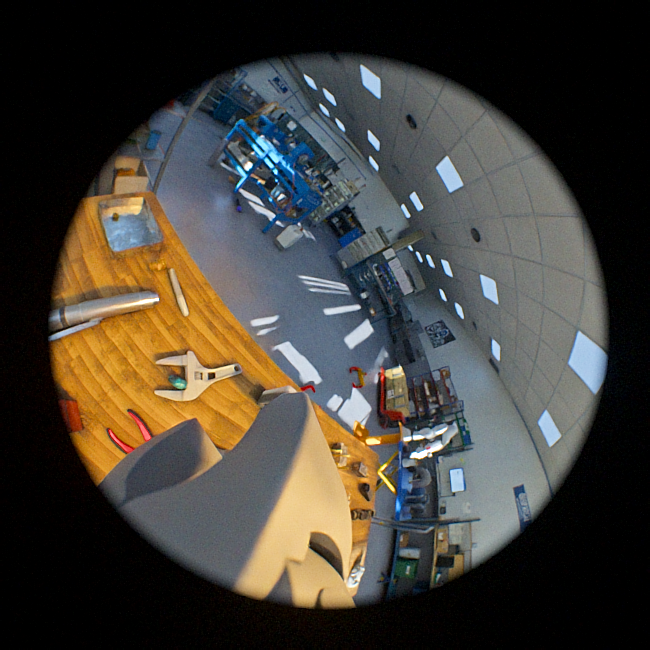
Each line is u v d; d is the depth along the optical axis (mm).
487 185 1036
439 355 5063
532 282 1121
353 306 4272
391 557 1152
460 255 2979
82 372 82
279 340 1650
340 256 4611
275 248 2242
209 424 253
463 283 3584
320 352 2184
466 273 3122
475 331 3983
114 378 132
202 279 357
